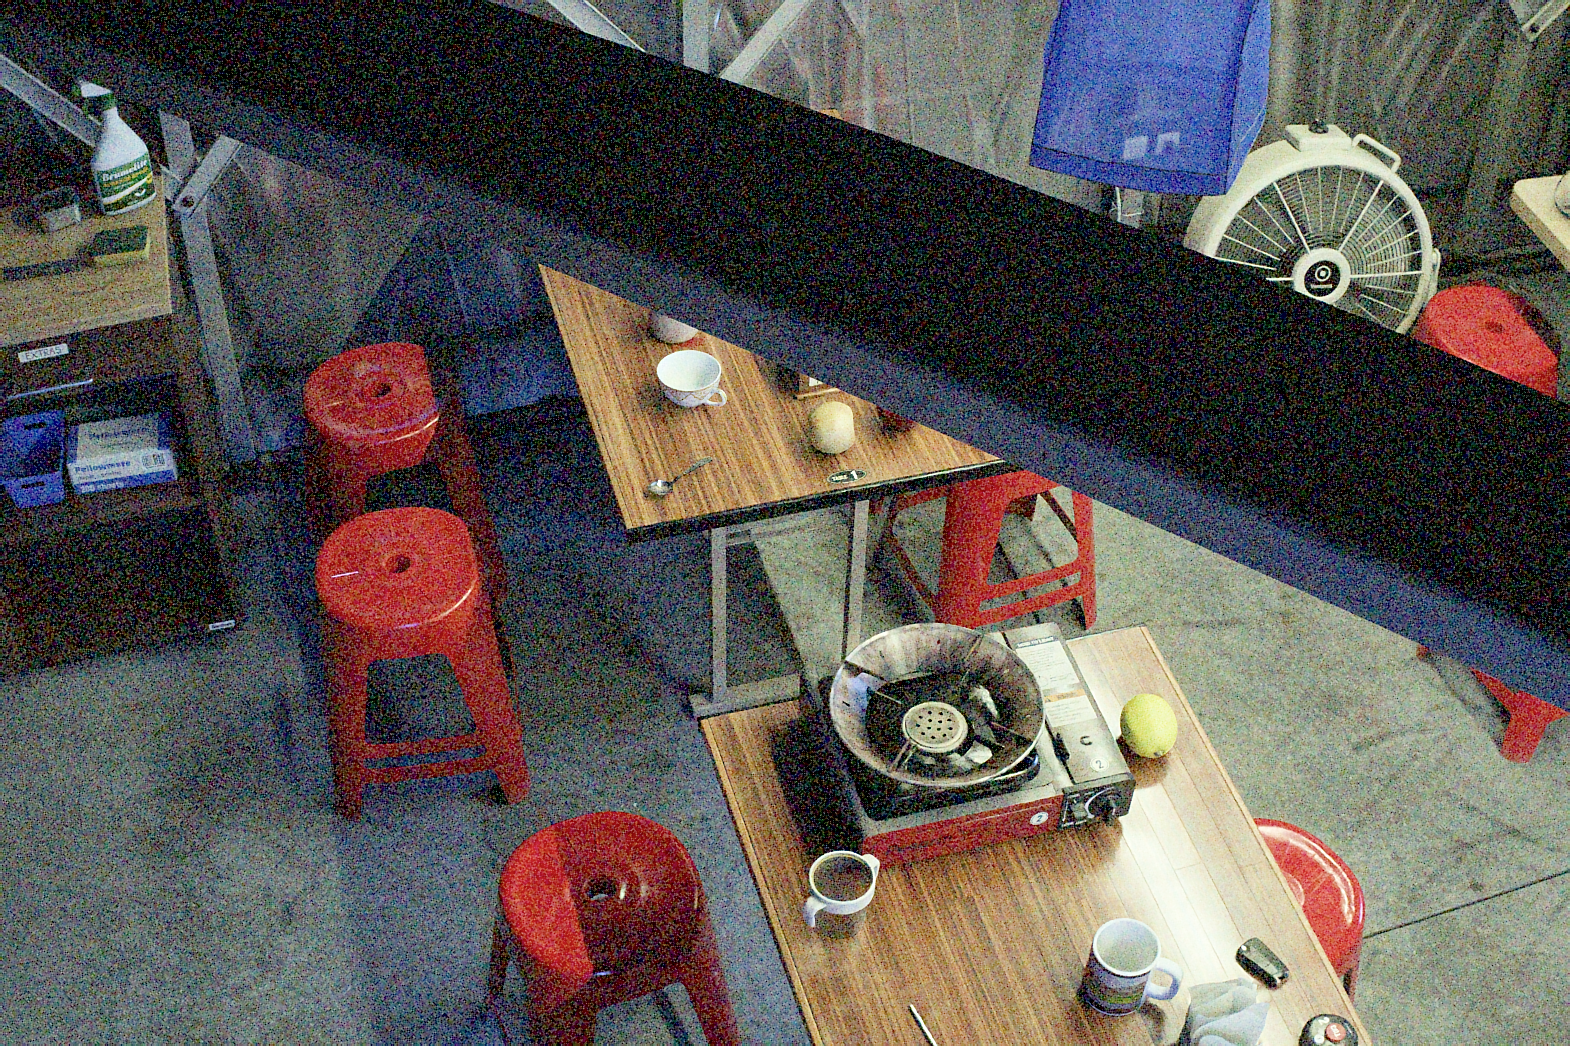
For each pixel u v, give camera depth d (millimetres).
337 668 3193
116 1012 3091
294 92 181
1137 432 146
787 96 5119
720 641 3454
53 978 3134
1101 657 2692
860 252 162
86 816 3388
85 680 3624
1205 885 2411
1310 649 3700
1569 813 3397
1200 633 3731
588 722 3567
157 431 3412
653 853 2796
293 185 3918
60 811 3394
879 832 2367
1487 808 3411
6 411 3585
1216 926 2365
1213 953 2336
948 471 2966
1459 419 148
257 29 190
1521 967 3156
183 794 3431
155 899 3262
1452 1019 3086
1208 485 144
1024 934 2361
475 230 175
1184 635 3728
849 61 5256
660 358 3155
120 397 3612
